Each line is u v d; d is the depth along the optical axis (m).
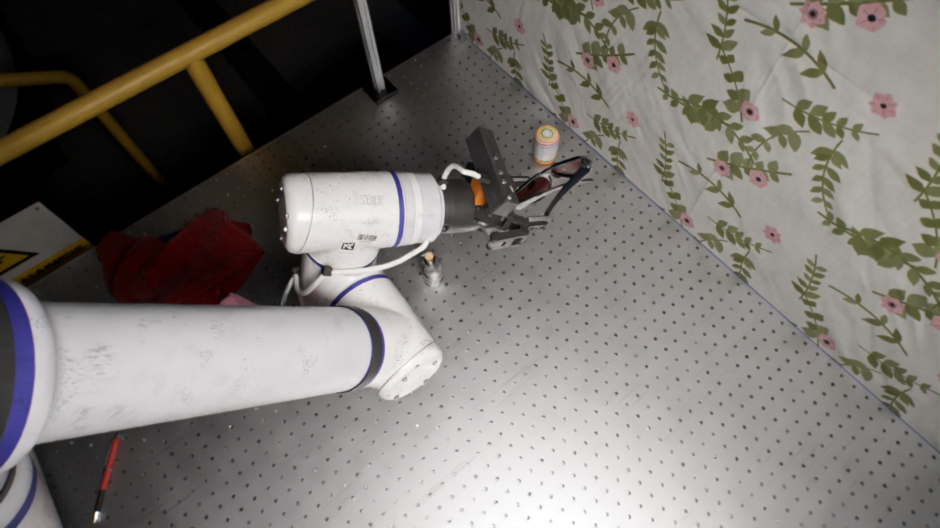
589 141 1.292
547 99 1.329
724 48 0.863
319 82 3.282
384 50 3.383
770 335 1.097
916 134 0.713
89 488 1.000
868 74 0.717
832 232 0.903
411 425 1.036
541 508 0.971
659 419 1.040
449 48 1.447
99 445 1.032
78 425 0.414
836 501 0.966
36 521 0.758
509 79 1.397
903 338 0.913
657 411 1.038
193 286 1.118
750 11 0.794
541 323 1.117
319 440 1.028
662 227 1.206
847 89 0.750
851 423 1.022
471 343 1.102
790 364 1.071
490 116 1.348
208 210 1.220
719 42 0.864
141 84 1.131
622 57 1.050
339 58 3.362
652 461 1.000
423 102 1.371
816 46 0.749
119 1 3.618
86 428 0.423
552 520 0.962
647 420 1.031
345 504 0.980
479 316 1.126
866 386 1.043
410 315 0.789
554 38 1.176
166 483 1.001
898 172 0.760
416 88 1.391
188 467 1.012
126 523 0.974
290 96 3.235
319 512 0.975
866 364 1.011
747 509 0.963
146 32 3.491
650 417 1.033
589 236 1.200
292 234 0.705
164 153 3.080
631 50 1.021
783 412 1.033
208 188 1.274
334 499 0.984
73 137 3.142
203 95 1.250
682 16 0.890
